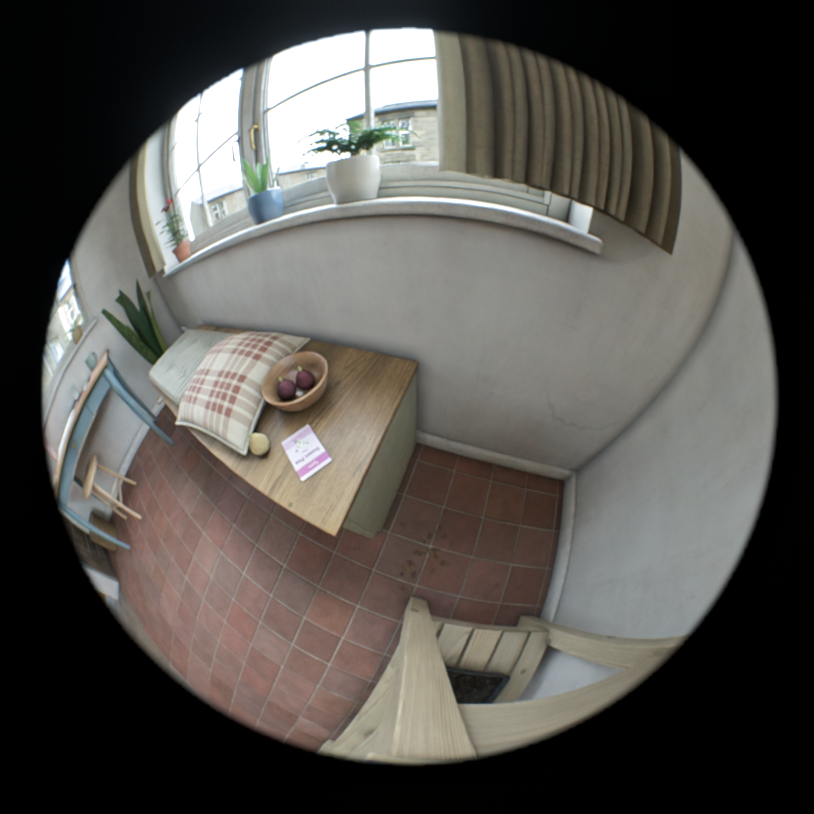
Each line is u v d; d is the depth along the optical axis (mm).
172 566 449
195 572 484
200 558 540
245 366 469
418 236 366
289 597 531
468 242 345
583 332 378
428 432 895
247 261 514
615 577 283
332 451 436
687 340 227
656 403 370
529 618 429
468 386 629
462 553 665
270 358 511
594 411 510
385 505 680
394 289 477
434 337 544
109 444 543
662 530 213
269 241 446
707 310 143
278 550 648
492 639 320
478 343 511
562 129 79
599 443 589
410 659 151
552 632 285
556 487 787
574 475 742
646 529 269
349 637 455
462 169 189
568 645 198
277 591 538
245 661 257
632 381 388
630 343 332
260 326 749
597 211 183
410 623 300
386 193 409
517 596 533
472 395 651
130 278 509
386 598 566
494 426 723
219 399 421
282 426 473
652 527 251
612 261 245
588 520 541
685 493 187
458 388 650
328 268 479
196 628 270
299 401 431
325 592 566
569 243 267
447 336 528
